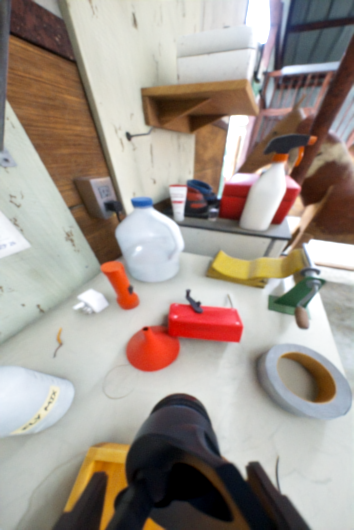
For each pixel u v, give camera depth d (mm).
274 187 462
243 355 314
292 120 992
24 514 175
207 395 262
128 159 470
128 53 373
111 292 447
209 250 675
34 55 258
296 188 520
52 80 287
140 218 363
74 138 346
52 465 202
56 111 305
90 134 373
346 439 224
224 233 595
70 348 321
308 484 193
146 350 282
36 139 292
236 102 480
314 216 1244
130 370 290
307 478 197
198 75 417
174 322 304
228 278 476
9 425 170
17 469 200
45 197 314
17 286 318
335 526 172
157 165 603
